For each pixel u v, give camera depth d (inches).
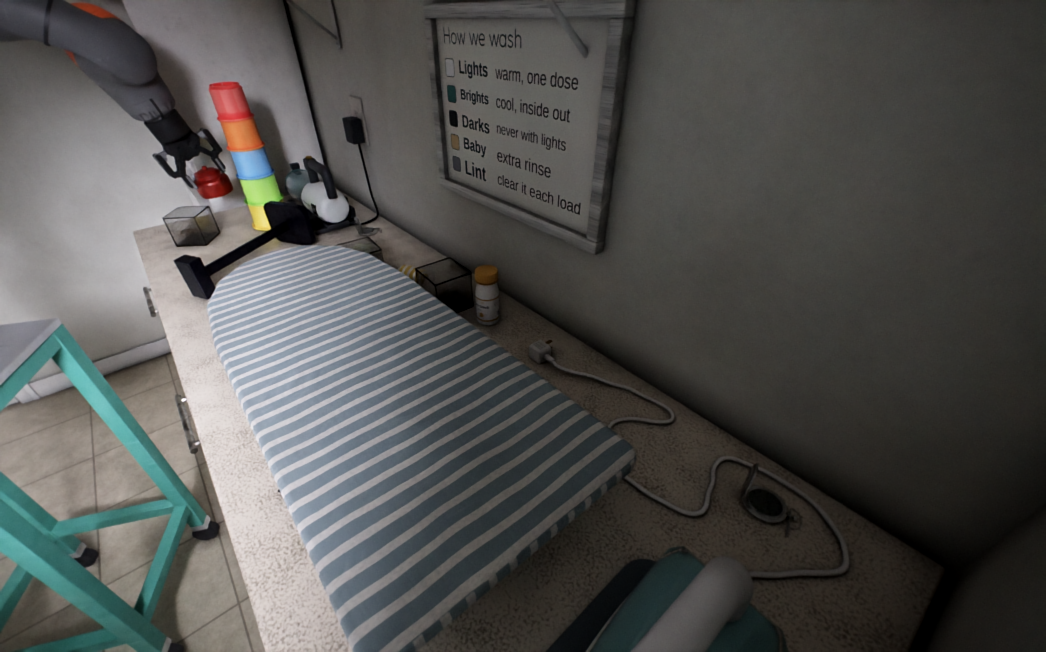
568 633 15.99
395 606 13.05
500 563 14.03
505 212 30.93
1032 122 12.28
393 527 15.04
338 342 23.51
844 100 15.10
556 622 16.49
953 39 12.81
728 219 19.69
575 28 21.55
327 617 16.83
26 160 64.66
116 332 80.97
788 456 21.89
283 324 24.99
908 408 17.12
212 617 49.13
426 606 13.03
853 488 19.99
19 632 48.71
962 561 17.80
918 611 16.60
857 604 16.80
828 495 21.05
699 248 21.33
